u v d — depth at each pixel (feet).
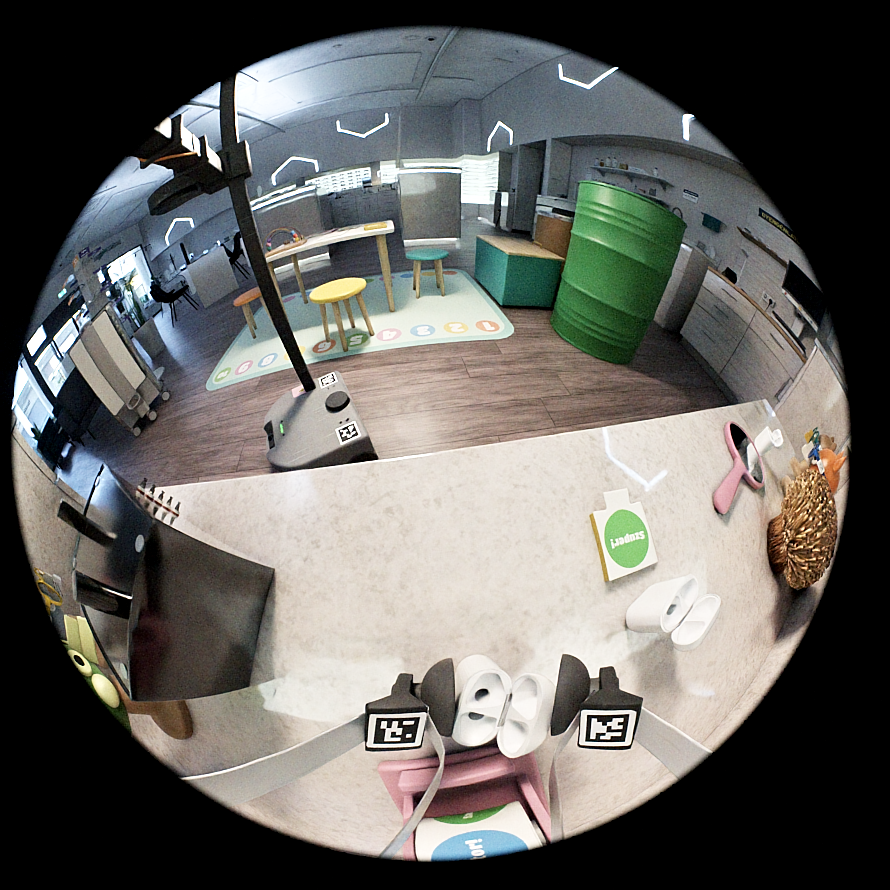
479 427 2.813
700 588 0.329
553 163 5.997
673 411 2.947
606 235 2.147
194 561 0.237
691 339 3.918
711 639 0.223
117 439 3.054
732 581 0.294
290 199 5.569
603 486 0.540
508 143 7.597
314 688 0.300
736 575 0.298
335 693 0.299
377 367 3.498
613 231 2.018
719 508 0.424
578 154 4.929
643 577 0.394
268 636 0.355
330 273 6.819
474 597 0.422
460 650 0.361
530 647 0.352
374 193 10.513
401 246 8.682
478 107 6.695
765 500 0.393
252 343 4.364
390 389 3.213
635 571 0.407
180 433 2.971
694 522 0.442
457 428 2.812
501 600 0.414
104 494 0.187
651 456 0.580
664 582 0.323
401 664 0.346
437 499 0.544
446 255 4.183
